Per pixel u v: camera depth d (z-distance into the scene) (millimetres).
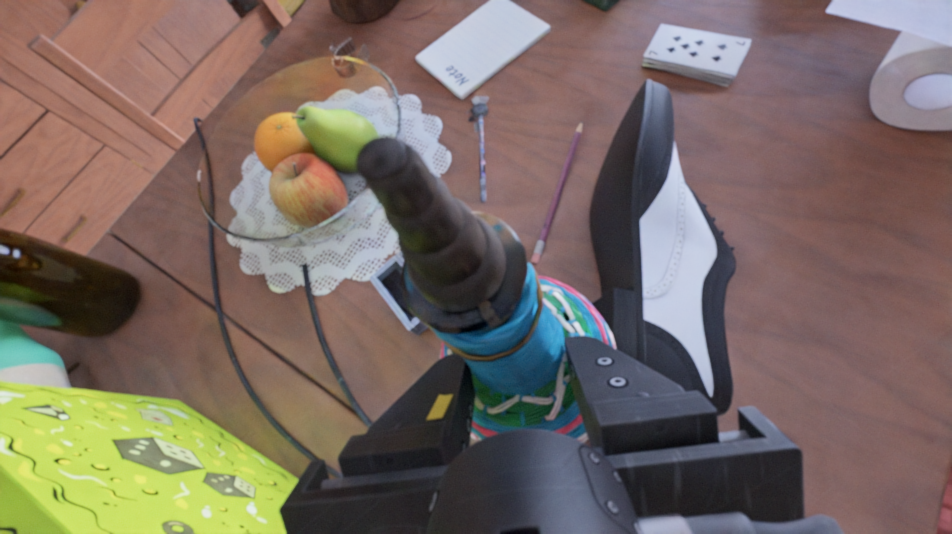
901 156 364
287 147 445
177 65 1435
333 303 435
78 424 282
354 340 412
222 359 438
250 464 350
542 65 501
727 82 430
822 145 384
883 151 369
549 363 187
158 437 319
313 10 655
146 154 1462
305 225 437
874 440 292
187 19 1405
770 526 100
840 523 278
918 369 302
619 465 114
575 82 479
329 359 403
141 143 1433
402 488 121
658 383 151
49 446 241
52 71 1181
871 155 370
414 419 157
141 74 1357
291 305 445
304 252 467
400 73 552
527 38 513
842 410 302
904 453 285
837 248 346
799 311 334
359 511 121
